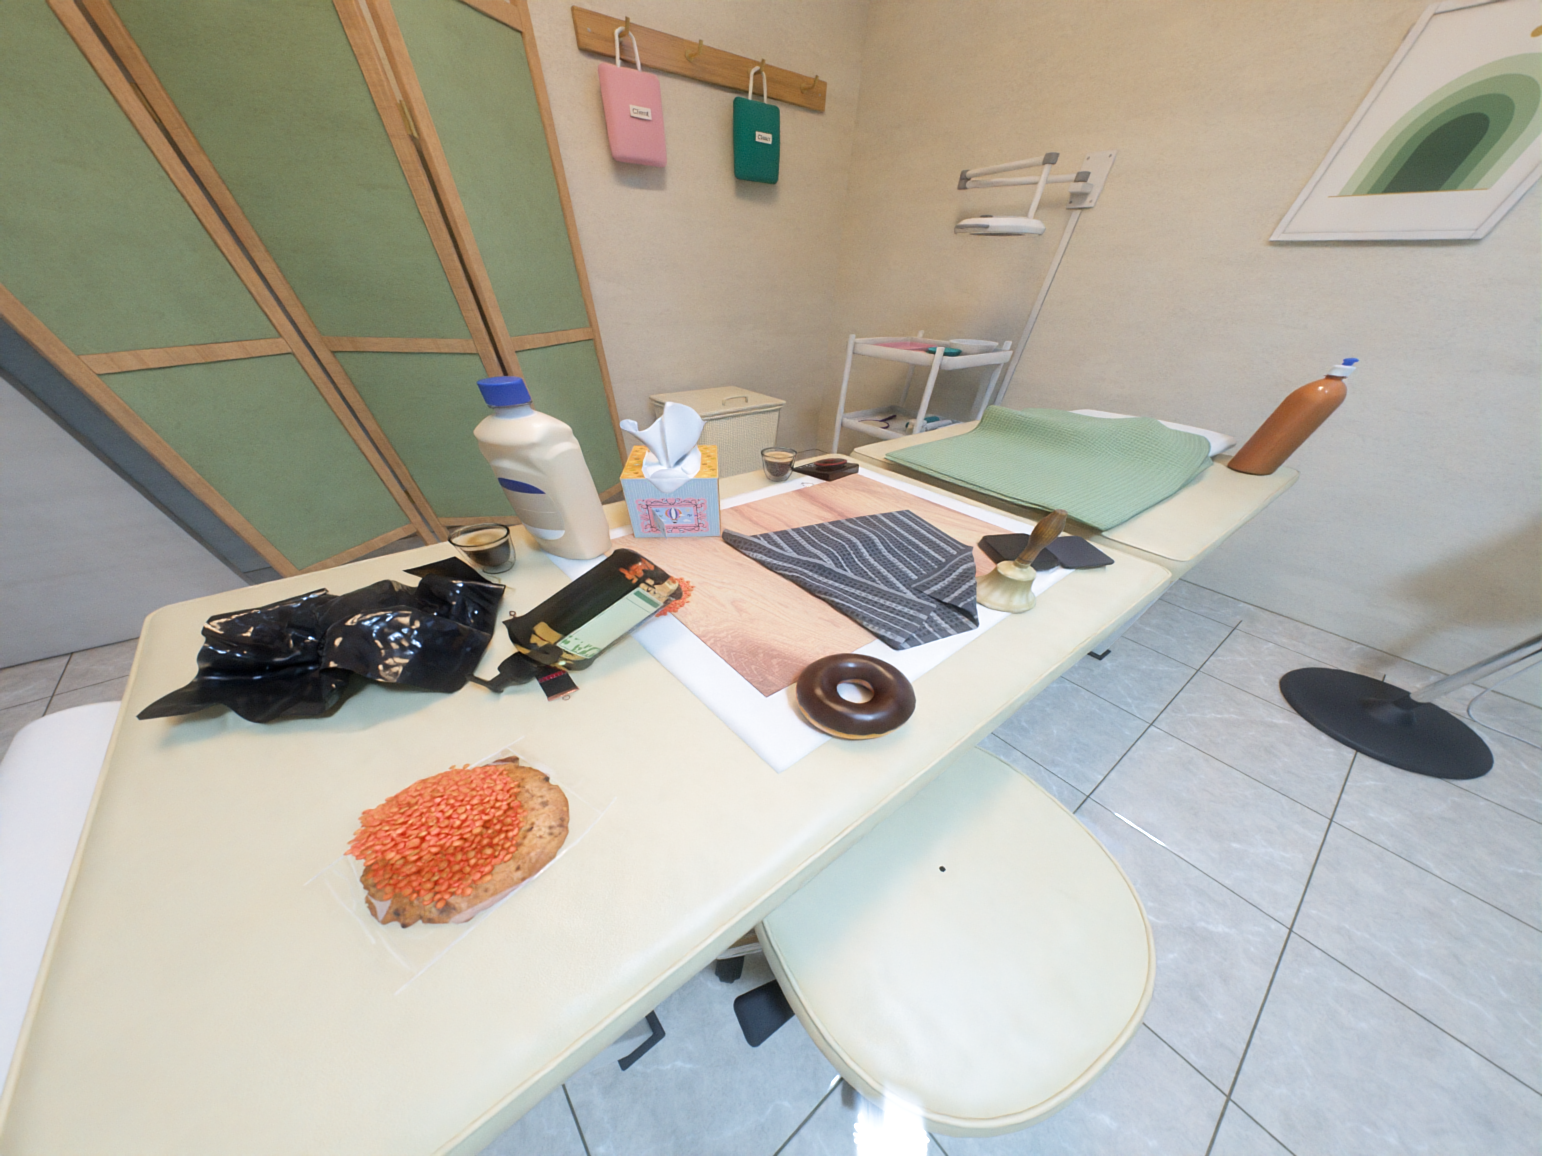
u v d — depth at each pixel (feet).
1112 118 3.977
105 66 2.656
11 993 0.980
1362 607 4.286
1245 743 3.669
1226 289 3.965
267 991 0.835
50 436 3.231
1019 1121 1.078
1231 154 3.609
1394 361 3.513
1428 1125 2.018
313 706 1.284
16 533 3.447
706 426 5.495
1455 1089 2.112
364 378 4.096
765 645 1.618
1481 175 2.919
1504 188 2.886
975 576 2.027
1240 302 3.941
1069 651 1.691
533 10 3.624
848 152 5.672
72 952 0.876
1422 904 2.744
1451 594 3.855
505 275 3.877
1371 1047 2.220
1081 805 3.197
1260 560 4.669
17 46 2.429
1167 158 3.858
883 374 6.865
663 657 1.565
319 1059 0.767
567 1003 0.834
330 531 4.436
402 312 3.752
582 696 1.420
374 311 3.730
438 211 3.320
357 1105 0.727
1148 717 3.858
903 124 5.141
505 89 3.438
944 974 1.281
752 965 2.411
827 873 1.492
